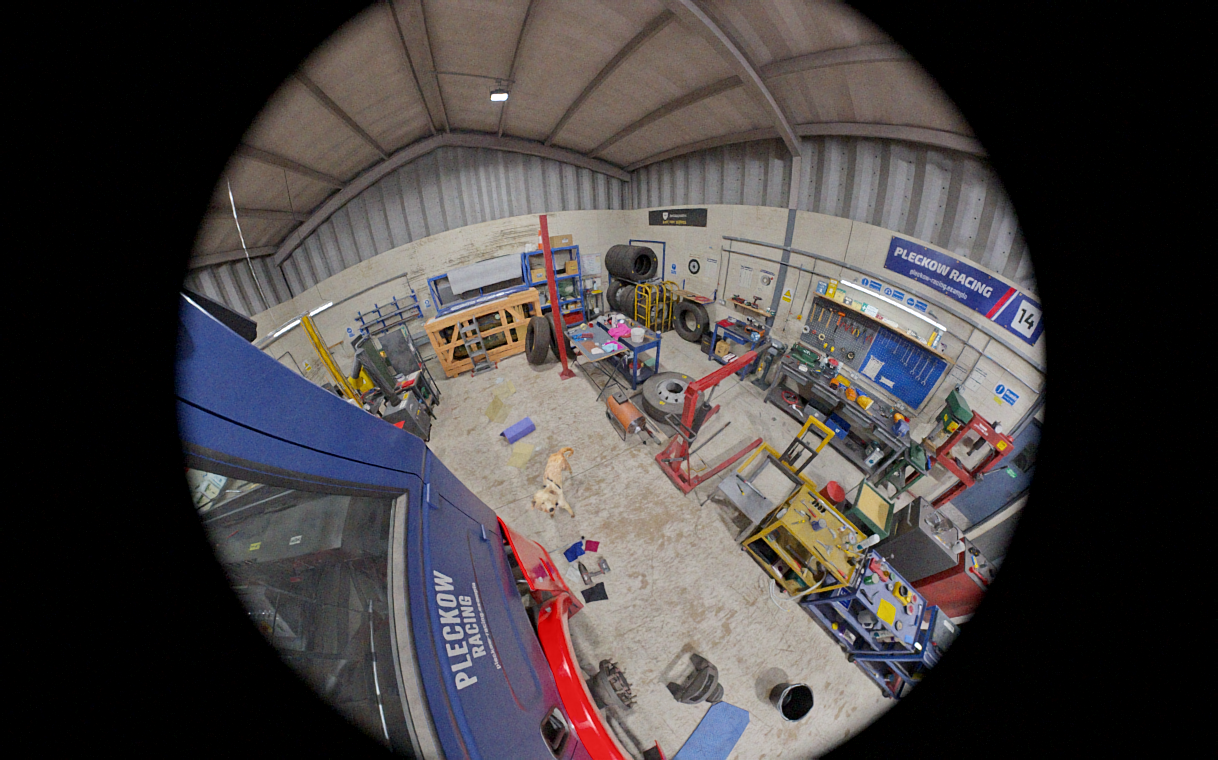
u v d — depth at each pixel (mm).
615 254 5550
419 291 3990
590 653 987
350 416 308
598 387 3721
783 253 2700
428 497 492
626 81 1596
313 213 1562
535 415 3448
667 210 4477
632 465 2664
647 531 1961
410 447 523
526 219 4515
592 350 3418
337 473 216
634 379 3719
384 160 2048
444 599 300
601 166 4462
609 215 5465
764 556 1406
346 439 273
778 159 2008
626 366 4104
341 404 288
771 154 2030
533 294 4504
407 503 389
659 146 3352
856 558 723
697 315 4644
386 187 2399
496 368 4618
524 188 4084
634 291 5643
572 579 1565
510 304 4350
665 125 2558
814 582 893
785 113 1192
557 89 1816
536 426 3255
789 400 3106
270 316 1334
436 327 3693
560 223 4980
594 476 2556
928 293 962
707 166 3098
